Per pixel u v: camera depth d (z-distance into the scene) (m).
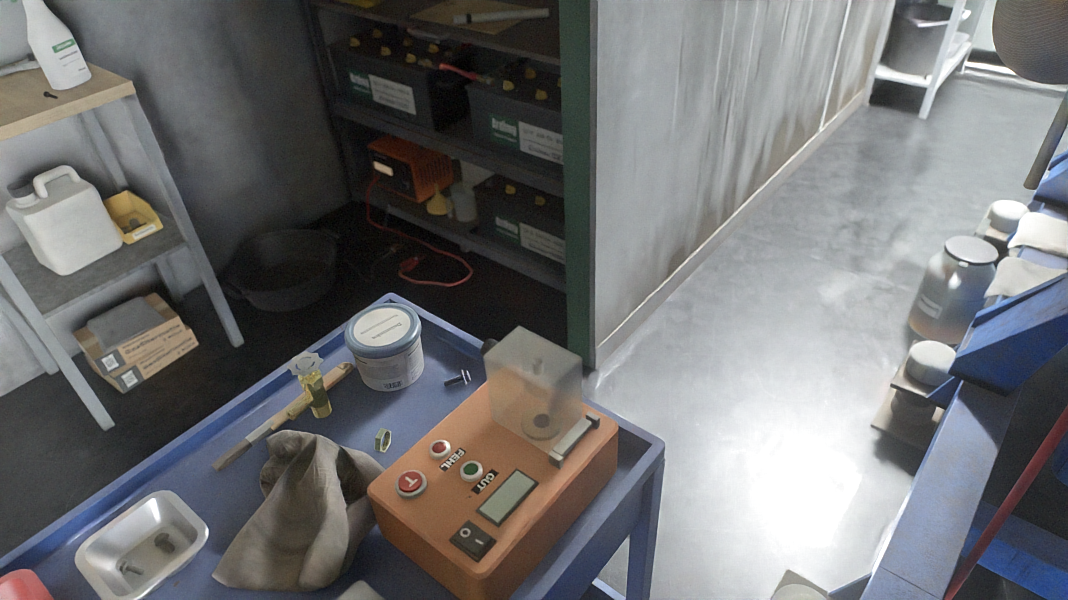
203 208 2.400
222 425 0.800
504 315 2.285
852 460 1.776
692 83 1.864
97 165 2.082
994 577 1.521
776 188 2.801
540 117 2.004
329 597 0.641
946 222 2.563
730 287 2.337
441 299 2.367
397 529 0.638
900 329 2.138
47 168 1.981
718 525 1.653
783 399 1.945
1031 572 1.349
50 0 1.838
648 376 2.040
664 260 2.176
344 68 2.493
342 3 2.292
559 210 2.240
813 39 2.488
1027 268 1.696
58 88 1.649
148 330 2.102
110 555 0.677
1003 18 0.881
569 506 0.659
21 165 1.928
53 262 1.832
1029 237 1.791
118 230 1.951
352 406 0.823
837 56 2.778
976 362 1.395
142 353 2.113
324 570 0.643
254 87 2.380
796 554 1.586
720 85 2.011
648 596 0.934
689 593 1.528
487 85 2.123
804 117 2.751
